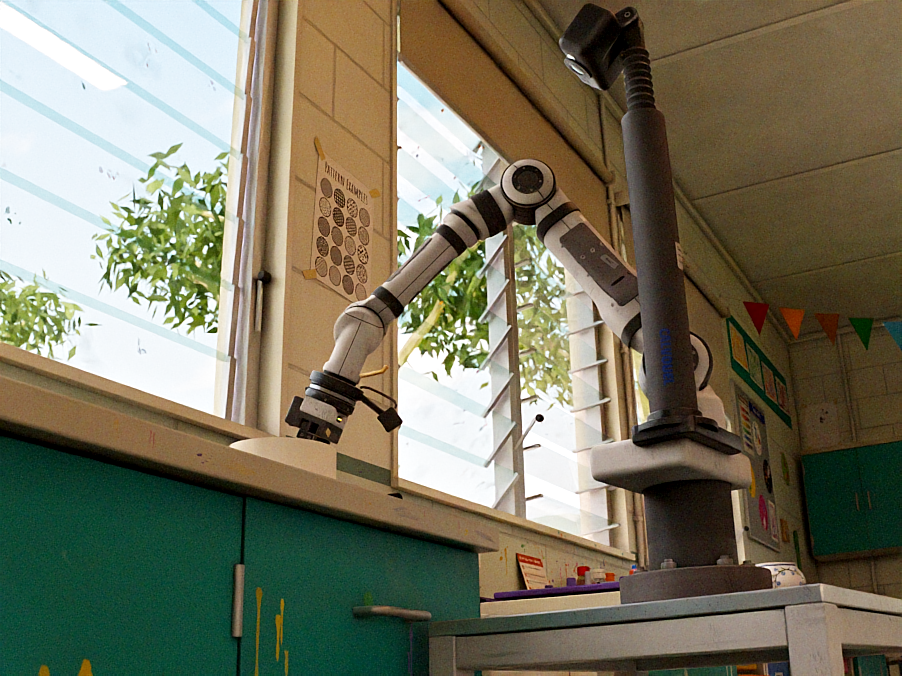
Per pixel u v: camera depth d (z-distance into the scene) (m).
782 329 6.568
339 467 1.965
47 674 0.668
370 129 2.325
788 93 4.026
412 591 1.093
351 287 2.124
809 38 3.679
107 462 0.771
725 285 5.387
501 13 3.218
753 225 5.164
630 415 3.512
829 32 3.642
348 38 2.315
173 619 0.781
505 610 1.715
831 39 3.683
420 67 2.570
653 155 1.157
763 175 4.669
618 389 3.480
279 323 1.887
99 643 0.712
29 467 0.690
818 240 5.341
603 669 1.265
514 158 3.012
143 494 0.779
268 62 2.091
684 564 1.080
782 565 3.189
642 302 1.114
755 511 4.969
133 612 0.746
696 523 1.091
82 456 0.734
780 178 4.687
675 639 0.893
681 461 1.039
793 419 6.479
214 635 0.816
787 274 5.767
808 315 6.391
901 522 5.778
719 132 4.310
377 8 2.470
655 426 1.047
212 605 0.821
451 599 1.162
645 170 1.153
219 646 0.819
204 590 0.817
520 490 2.764
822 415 6.530
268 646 0.873
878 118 4.199
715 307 4.929
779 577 3.153
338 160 2.176
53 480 0.706
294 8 2.135
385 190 2.332
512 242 3.044
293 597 0.916
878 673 3.954
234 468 0.847
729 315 5.028
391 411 1.239
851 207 4.980
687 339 1.088
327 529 0.981
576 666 1.218
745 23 3.598
